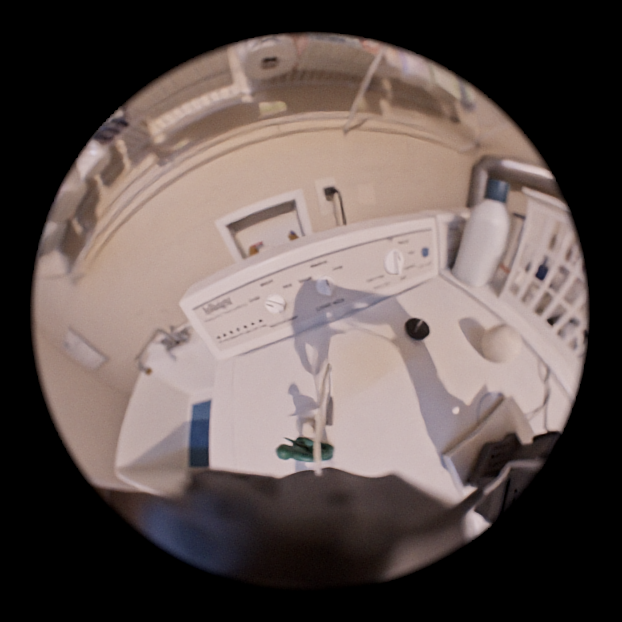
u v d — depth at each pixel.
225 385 0.267
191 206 0.291
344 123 0.236
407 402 0.160
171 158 0.184
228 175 0.276
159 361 0.467
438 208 0.478
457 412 0.123
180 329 0.498
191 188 0.261
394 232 0.272
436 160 0.322
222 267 0.442
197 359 0.520
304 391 0.212
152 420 0.368
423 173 0.362
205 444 0.442
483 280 0.245
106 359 0.441
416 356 0.202
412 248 0.293
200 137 0.180
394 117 0.216
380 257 0.289
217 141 0.204
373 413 0.165
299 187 0.351
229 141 0.215
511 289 0.218
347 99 0.179
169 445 0.371
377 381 0.195
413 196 0.428
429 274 0.333
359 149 0.296
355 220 0.460
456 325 0.211
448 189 0.414
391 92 0.147
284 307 0.274
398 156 0.317
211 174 0.258
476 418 0.104
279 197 0.354
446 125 0.204
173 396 0.542
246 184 0.307
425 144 0.278
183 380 0.580
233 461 0.157
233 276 0.251
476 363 0.152
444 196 0.438
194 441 0.450
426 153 0.304
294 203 0.403
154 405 0.416
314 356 0.254
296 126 0.228
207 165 0.238
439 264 0.355
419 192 0.418
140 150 0.123
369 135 0.265
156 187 0.213
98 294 0.276
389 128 0.246
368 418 0.162
